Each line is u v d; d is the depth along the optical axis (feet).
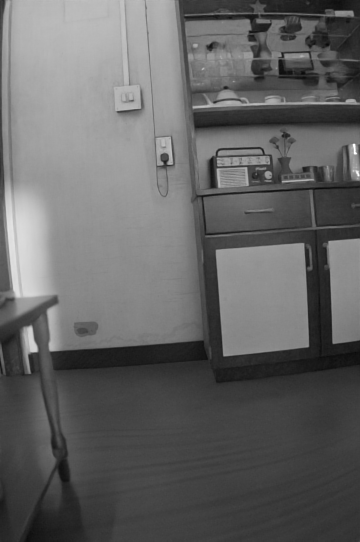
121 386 6.341
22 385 6.576
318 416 4.669
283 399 5.305
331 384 5.599
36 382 6.710
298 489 3.287
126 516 3.125
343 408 4.780
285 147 6.911
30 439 4.610
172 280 7.306
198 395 5.751
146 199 7.202
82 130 7.093
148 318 7.342
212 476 3.668
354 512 2.834
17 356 7.042
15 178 7.123
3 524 2.474
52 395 3.604
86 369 7.314
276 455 3.922
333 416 4.608
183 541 2.771
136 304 7.321
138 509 3.220
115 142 7.122
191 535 2.837
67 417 5.246
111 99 7.066
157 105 7.092
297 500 3.131
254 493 3.320
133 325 7.345
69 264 7.248
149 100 7.083
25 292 7.265
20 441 4.555
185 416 5.087
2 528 2.428
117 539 2.826
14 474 3.170
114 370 7.167
